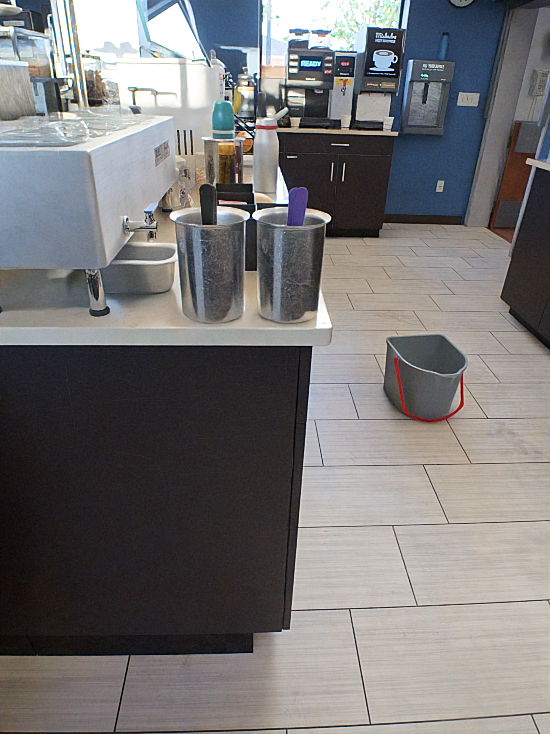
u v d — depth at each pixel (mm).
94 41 2399
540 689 1126
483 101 4464
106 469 838
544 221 2554
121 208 713
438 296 3301
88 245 623
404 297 3266
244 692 1112
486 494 1691
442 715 1076
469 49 4230
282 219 702
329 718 1068
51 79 1775
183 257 643
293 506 912
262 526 935
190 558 978
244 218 658
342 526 1554
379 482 1732
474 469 1803
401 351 2205
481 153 4658
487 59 4277
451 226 5026
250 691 1114
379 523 1568
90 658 1166
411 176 4810
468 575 1403
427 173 4800
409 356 2226
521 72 4288
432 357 2252
